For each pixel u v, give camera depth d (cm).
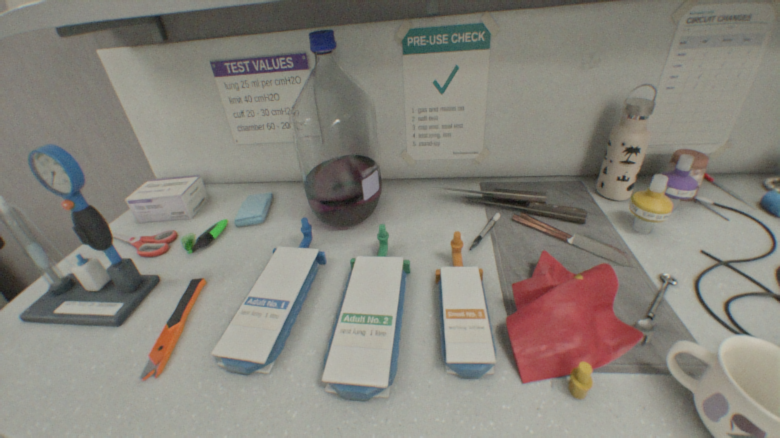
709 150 70.1
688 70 63.2
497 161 77.5
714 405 32.4
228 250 66.0
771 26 57.8
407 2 64.1
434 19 64.4
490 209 68.9
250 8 68.0
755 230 57.1
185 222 76.0
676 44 61.4
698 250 54.5
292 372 43.7
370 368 40.3
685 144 70.1
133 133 86.5
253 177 88.1
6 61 80.4
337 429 37.6
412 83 71.0
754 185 67.6
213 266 62.5
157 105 80.9
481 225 65.1
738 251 53.6
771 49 59.7
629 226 60.8
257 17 68.7
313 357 45.2
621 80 65.6
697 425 34.6
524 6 62.0
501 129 73.7
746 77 62.5
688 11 58.6
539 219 64.8
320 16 67.2
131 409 41.6
